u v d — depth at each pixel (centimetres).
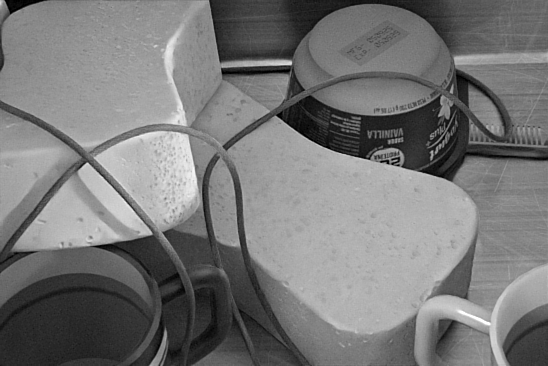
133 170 58.5
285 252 66.6
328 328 64.2
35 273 61.5
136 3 72.0
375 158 73.4
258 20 80.5
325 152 70.9
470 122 78.9
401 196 68.8
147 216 58.0
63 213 59.1
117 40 67.7
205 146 71.4
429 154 74.4
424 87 72.5
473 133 78.3
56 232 59.5
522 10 80.3
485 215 74.2
